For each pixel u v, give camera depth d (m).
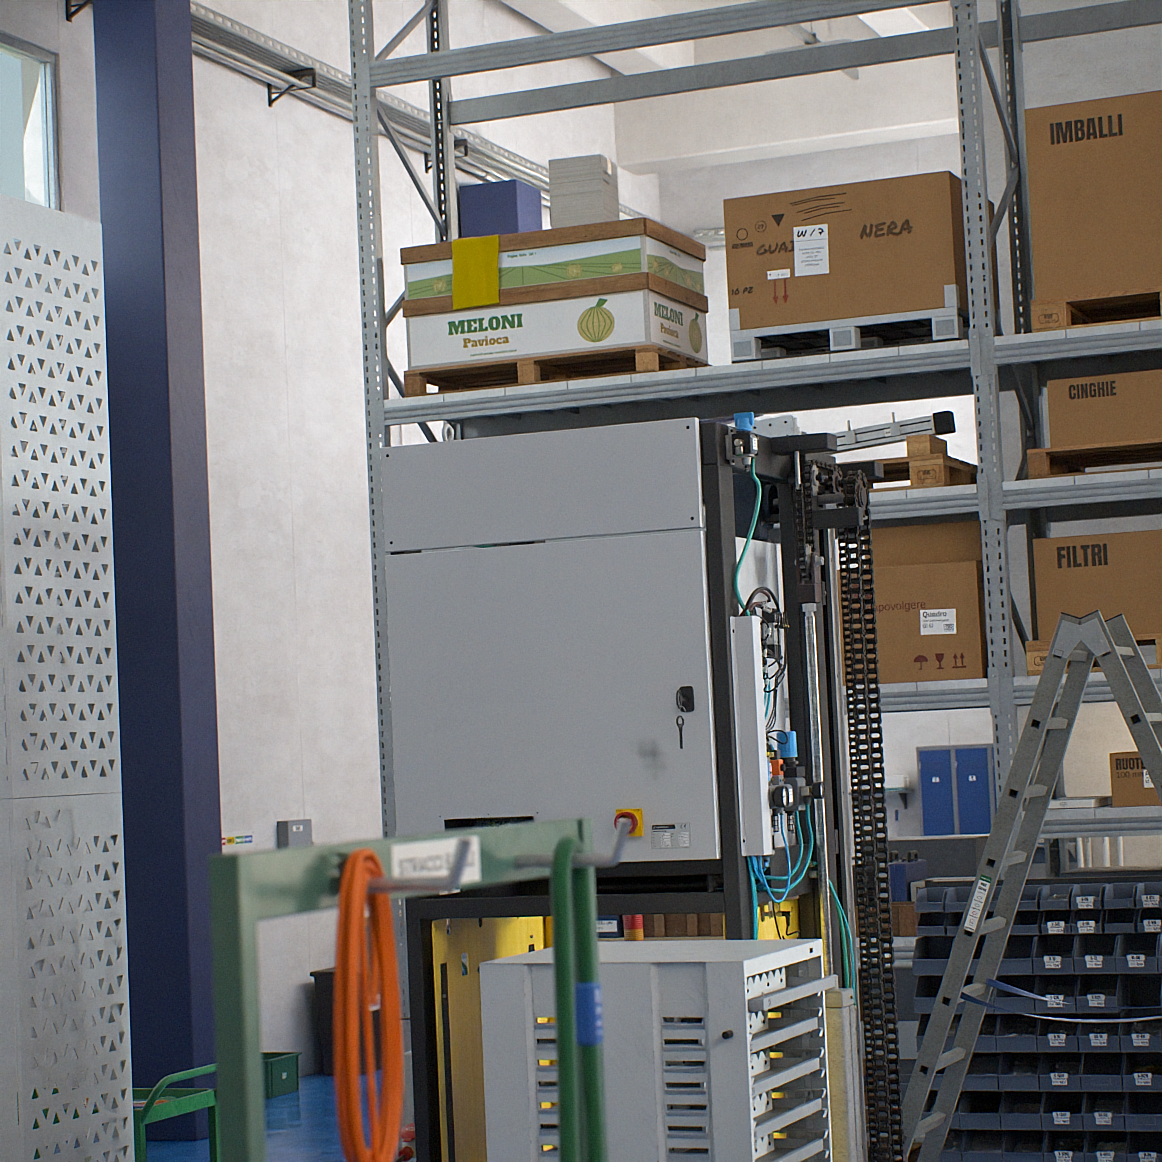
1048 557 10.940
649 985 5.584
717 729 6.184
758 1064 5.917
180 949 13.598
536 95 12.745
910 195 11.177
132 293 13.868
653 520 6.234
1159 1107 9.462
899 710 11.941
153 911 13.667
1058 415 10.938
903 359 11.115
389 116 17.794
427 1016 6.455
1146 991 9.509
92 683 7.030
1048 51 13.888
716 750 6.190
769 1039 5.671
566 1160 2.751
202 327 14.127
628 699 6.239
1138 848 13.541
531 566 6.347
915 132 21.448
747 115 21.733
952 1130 9.741
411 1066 6.721
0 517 6.701
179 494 13.791
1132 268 10.828
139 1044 13.666
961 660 10.991
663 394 11.515
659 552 6.225
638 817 6.203
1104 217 10.882
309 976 16.301
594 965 2.833
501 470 6.387
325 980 16.128
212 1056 13.719
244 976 2.277
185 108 14.115
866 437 11.331
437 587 6.439
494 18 19.972
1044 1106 9.426
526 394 11.761
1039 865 13.729
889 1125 6.729
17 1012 6.623
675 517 6.213
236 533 15.834
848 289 11.263
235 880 2.281
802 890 6.582
